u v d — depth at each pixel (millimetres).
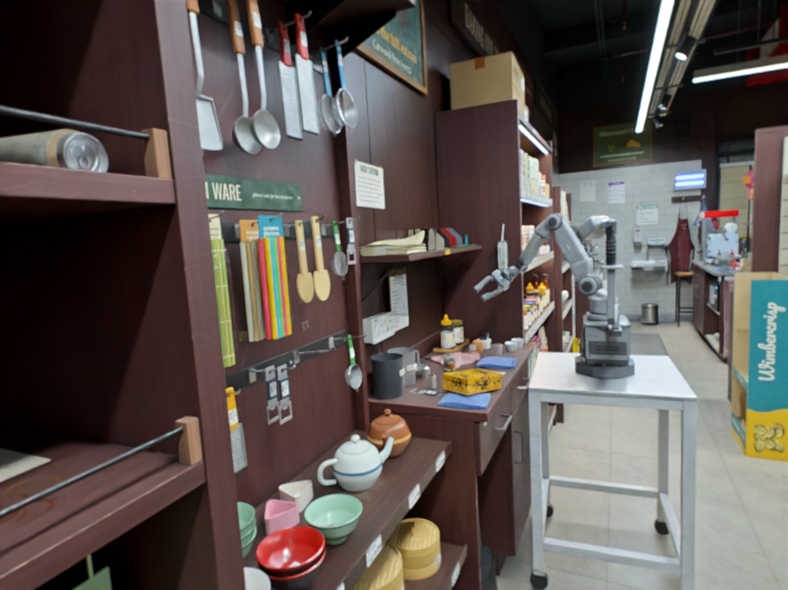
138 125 501
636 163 6761
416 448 1415
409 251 1546
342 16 1348
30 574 373
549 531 2282
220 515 546
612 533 2243
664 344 5619
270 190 1192
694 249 6587
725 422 3391
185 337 515
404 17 1978
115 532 435
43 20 539
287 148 1261
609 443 3160
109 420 587
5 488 490
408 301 2042
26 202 406
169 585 581
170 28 486
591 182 7027
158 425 551
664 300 6843
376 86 1772
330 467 1328
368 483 1185
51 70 545
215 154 1036
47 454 567
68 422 622
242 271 1109
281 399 1083
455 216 2347
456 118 2282
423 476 1229
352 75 1612
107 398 583
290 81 1188
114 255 544
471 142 2268
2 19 568
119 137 515
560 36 5650
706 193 6471
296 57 1128
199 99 878
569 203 4080
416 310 2123
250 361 1133
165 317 523
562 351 3449
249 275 1055
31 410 653
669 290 6800
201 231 521
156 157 476
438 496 1550
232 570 563
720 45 6204
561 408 3505
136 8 481
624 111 6738
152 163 479
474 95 2330
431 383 1690
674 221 6665
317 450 1386
